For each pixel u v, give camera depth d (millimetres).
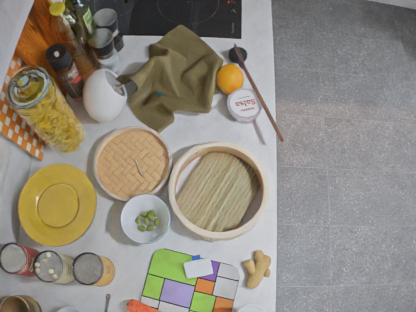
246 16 1135
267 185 879
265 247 886
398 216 1817
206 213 899
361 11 2309
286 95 2061
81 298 836
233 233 838
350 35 2228
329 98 2059
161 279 853
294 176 1894
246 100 976
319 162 1921
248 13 1140
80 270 760
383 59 2168
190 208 903
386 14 2311
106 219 907
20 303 812
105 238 890
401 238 1775
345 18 2280
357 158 1931
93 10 1141
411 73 2138
